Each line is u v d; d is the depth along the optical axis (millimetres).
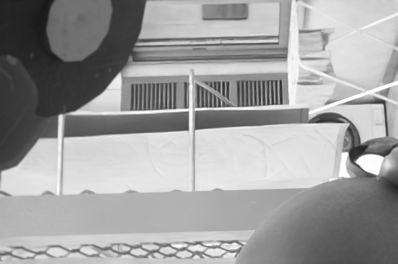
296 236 160
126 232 698
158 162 892
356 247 155
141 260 669
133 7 53
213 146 871
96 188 1020
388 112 5557
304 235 159
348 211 161
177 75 5133
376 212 161
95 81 53
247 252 168
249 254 167
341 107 5653
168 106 5060
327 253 155
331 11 4389
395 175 169
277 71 5208
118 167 899
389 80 5328
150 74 5185
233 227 701
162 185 1010
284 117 881
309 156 882
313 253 155
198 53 5195
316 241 157
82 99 53
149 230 699
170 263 674
